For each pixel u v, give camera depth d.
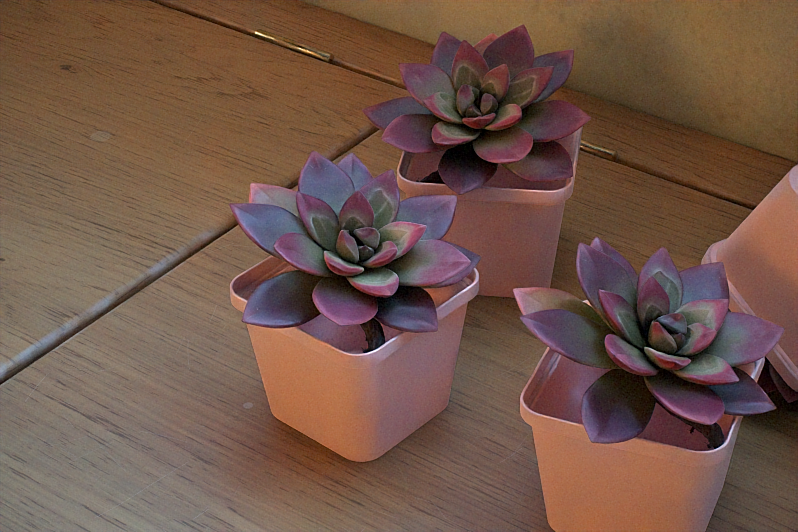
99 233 0.968
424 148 0.865
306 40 1.146
